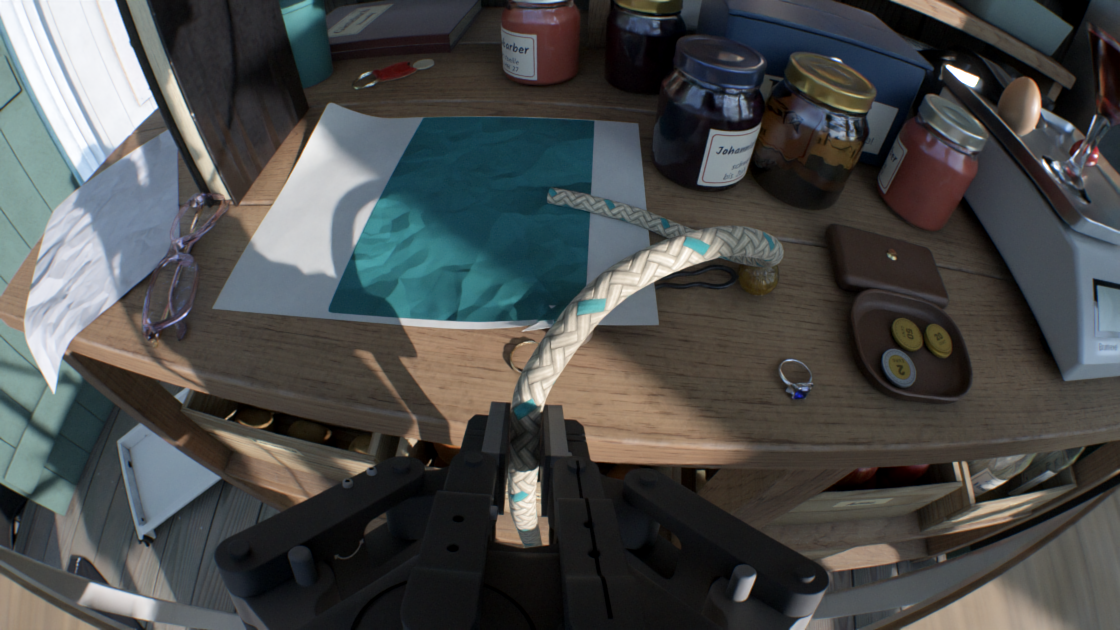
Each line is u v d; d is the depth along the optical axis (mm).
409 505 107
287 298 253
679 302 263
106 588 276
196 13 209
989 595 125
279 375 222
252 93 299
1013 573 129
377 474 106
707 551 94
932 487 486
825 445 211
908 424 217
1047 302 238
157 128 407
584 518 92
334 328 242
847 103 250
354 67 454
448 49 464
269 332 238
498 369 233
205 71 236
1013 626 113
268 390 217
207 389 234
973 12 363
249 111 300
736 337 250
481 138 354
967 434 211
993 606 122
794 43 292
